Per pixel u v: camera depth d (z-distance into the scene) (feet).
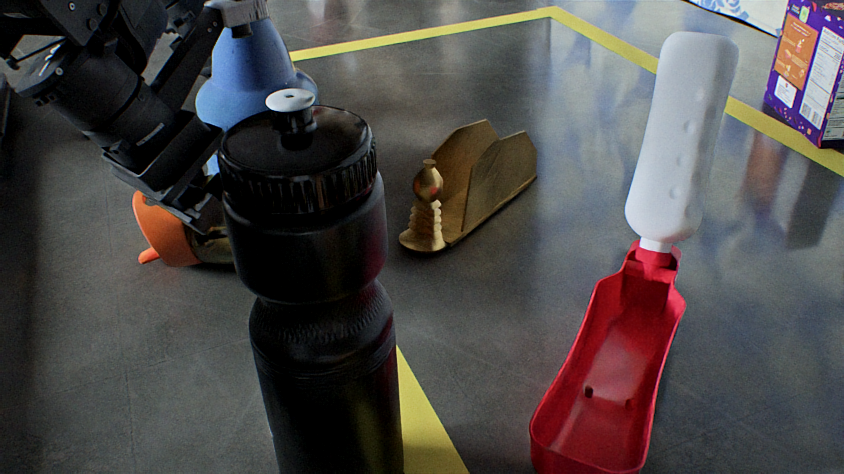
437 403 1.581
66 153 2.625
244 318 1.836
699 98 1.622
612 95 2.901
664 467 1.425
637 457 1.406
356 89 3.030
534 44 3.410
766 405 1.548
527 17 3.738
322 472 1.230
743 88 2.918
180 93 1.765
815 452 1.443
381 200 1.035
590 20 3.672
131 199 2.341
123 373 1.686
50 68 1.541
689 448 1.461
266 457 1.474
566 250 2.036
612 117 2.734
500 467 1.437
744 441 1.471
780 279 1.900
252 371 1.679
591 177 2.368
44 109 2.958
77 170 2.516
